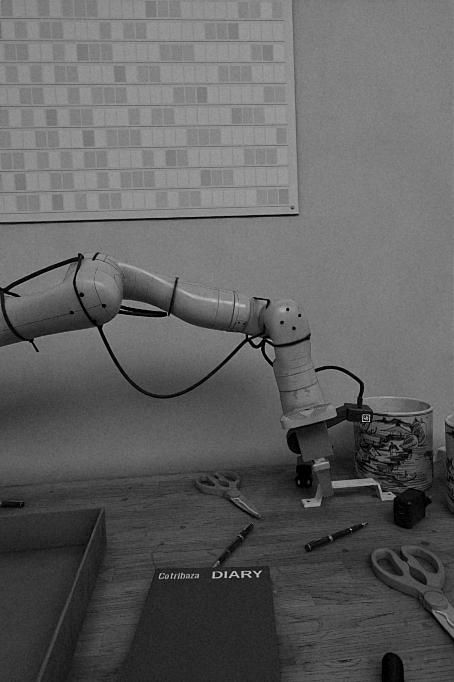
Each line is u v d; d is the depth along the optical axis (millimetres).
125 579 603
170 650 451
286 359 746
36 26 897
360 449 869
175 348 976
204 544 682
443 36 976
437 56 978
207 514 779
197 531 722
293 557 637
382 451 829
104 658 468
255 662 431
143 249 954
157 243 956
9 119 906
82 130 920
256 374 996
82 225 940
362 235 993
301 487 873
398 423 813
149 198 941
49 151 917
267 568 582
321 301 997
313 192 977
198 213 953
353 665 445
